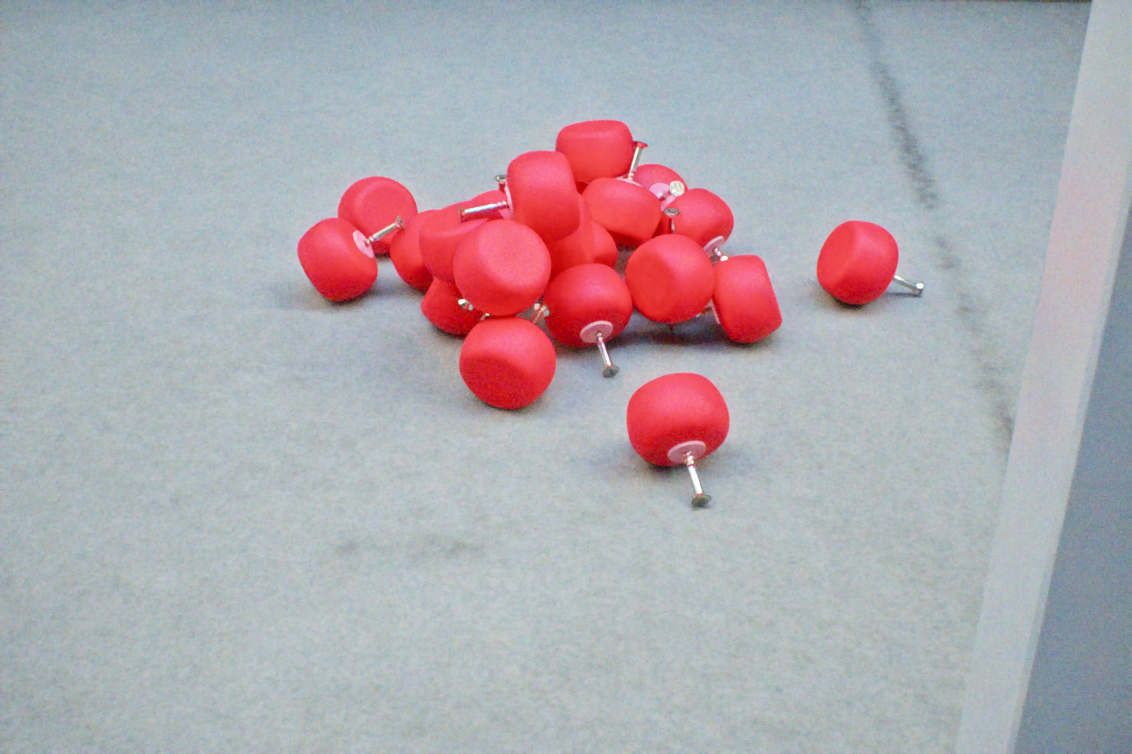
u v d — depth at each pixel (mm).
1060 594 324
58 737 444
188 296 699
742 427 596
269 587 506
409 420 601
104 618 492
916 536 531
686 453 553
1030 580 333
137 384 627
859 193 806
